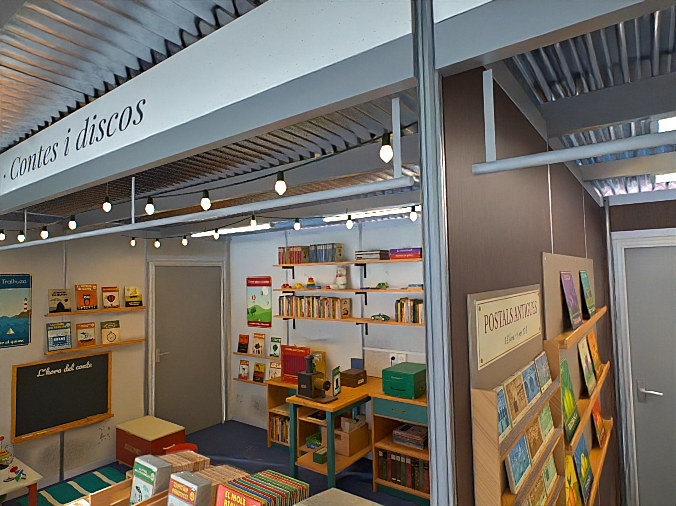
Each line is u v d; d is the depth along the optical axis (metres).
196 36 1.136
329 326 4.612
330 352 4.593
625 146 0.599
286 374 4.552
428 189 0.727
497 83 1.035
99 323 4.276
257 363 5.255
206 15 1.055
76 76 1.368
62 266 4.041
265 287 5.224
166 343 4.849
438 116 0.727
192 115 1.140
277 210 3.803
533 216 1.288
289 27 0.932
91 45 1.192
